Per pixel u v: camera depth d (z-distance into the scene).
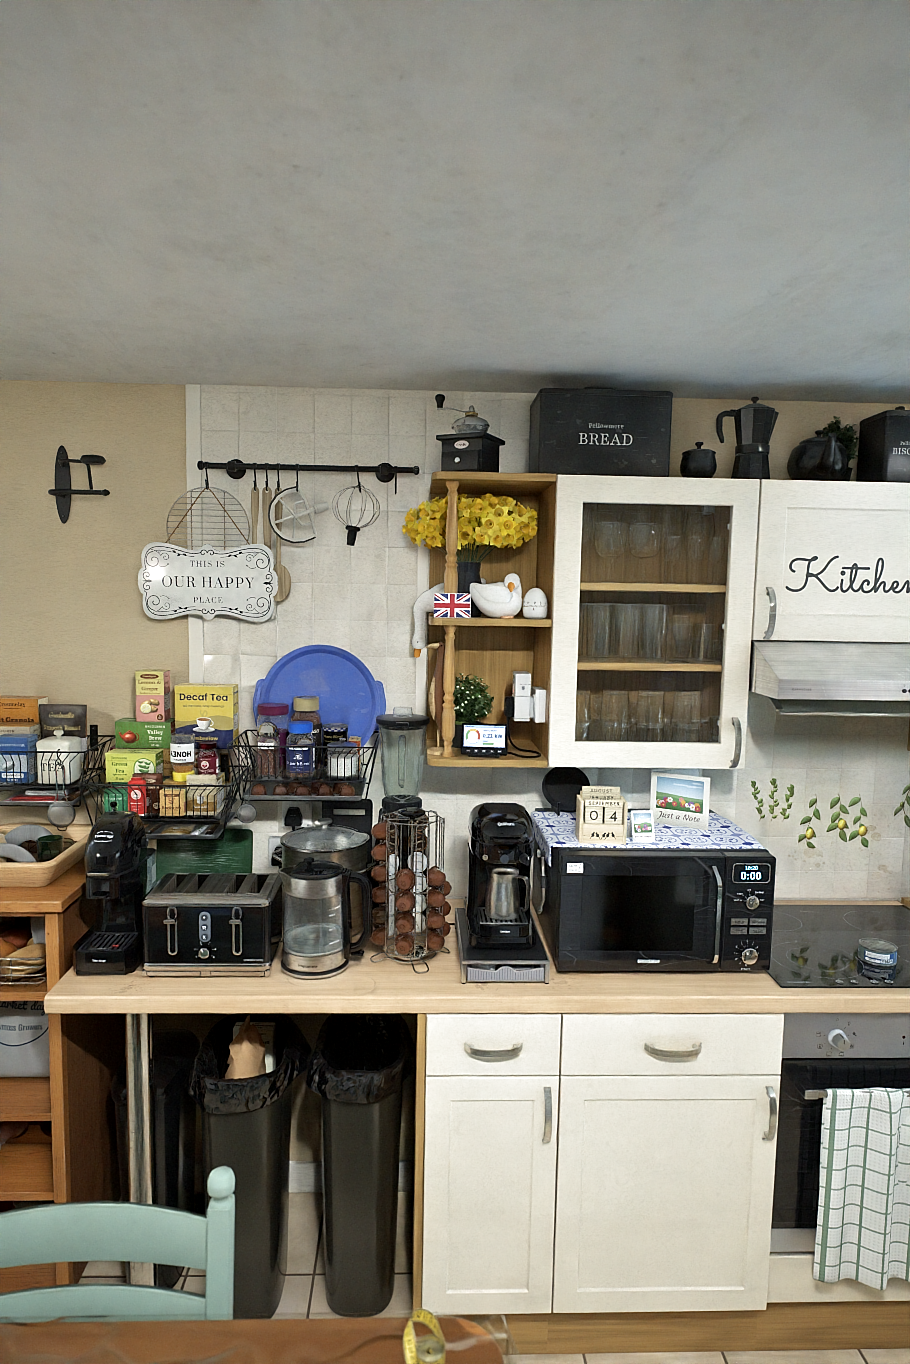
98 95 0.965
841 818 2.478
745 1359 2.001
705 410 2.351
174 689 2.378
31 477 2.305
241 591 2.284
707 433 2.358
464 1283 1.928
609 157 1.080
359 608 2.365
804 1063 1.916
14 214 1.275
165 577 2.279
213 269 1.477
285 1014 2.268
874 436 2.156
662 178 1.132
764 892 1.954
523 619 2.074
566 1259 1.925
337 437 2.315
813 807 2.472
